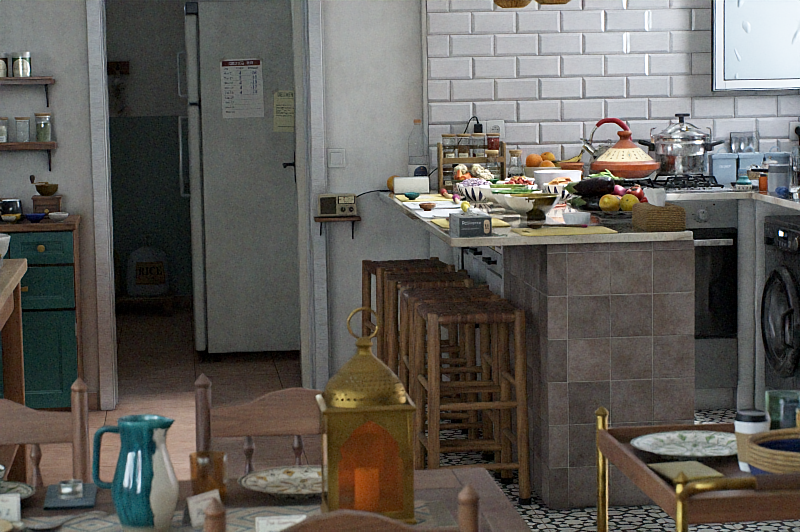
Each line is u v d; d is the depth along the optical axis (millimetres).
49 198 8364
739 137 8895
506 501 3600
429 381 6653
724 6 8729
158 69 11956
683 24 8806
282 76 9831
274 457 7604
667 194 8246
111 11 11884
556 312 6582
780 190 8038
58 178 8551
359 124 8716
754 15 8762
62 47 8491
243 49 9794
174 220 12067
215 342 9939
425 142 8735
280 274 9940
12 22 8454
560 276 6570
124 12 11894
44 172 8541
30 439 3900
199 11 9748
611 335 6613
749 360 8388
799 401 3739
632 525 6423
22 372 7078
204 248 9896
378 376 3374
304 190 8890
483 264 8206
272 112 9845
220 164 9843
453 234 6604
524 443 6707
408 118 8739
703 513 3215
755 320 8354
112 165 11985
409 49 8706
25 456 7112
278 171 9881
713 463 3616
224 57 9786
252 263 9917
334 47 8666
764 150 8914
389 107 8724
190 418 8449
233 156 9846
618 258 6587
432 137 8727
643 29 8788
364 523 2878
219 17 9762
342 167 8728
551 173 8131
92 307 8630
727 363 8356
